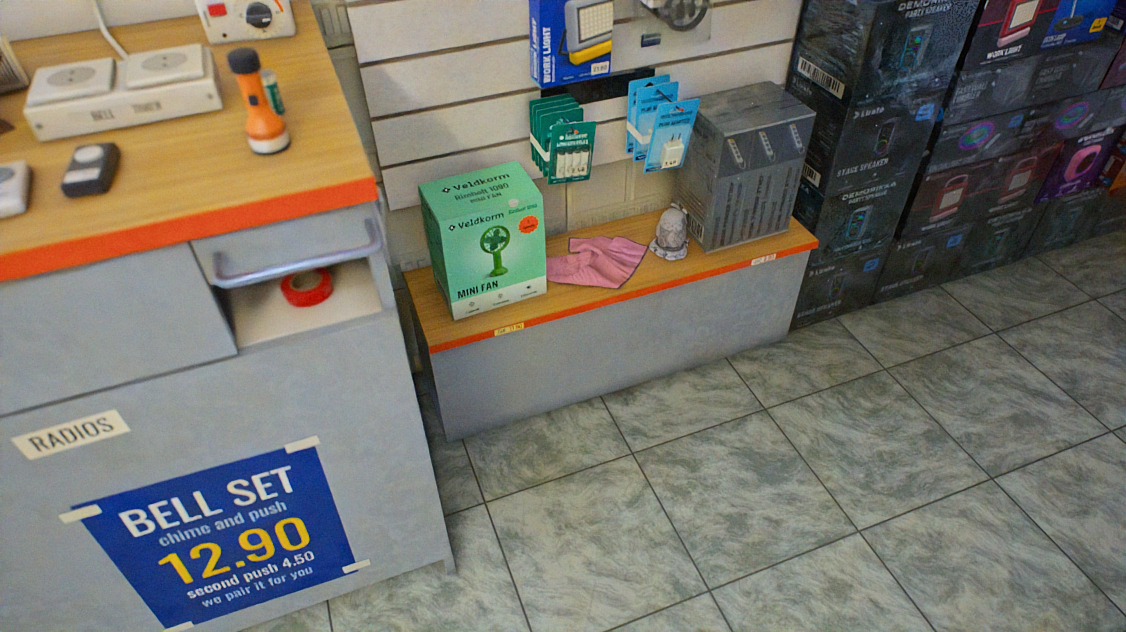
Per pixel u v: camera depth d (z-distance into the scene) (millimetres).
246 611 1203
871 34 1338
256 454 982
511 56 1319
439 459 1593
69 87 819
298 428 979
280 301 939
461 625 1325
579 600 1355
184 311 803
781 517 1473
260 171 774
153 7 1075
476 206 1314
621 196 1647
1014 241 1975
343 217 800
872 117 1477
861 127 1483
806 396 1703
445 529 1259
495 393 1576
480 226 1326
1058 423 1633
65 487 900
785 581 1375
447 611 1344
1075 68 1609
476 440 1628
